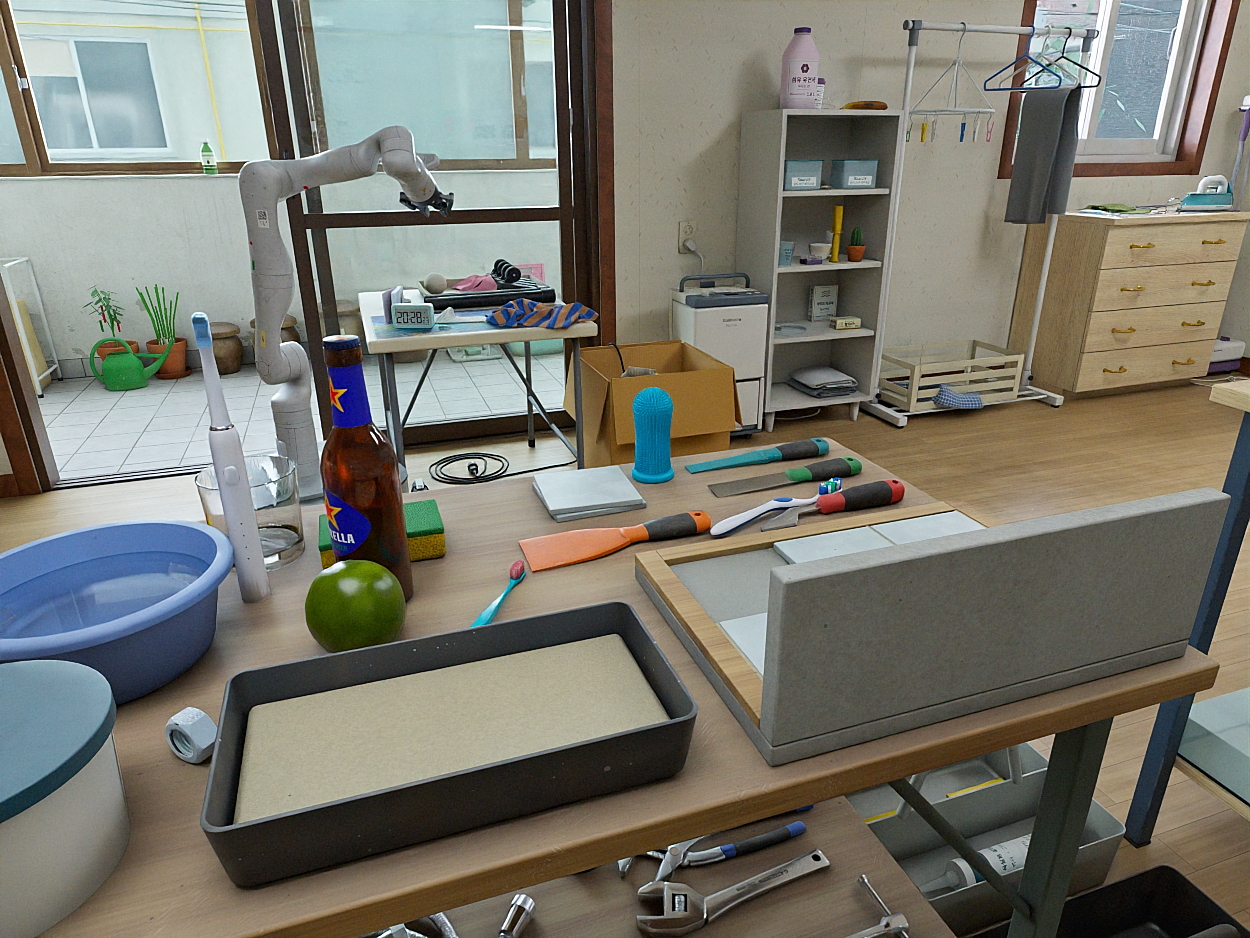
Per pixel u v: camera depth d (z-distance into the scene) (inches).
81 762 15.57
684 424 96.49
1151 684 22.86
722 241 127.19
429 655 21.77
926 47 127.16
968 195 139.23
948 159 135.47
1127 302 136.85
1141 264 134.91
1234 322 160.93
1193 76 150.55
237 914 16.06
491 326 87.72
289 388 78.60
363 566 23.47
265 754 18.60
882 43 124.53
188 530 25.82
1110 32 142.21
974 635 20.50
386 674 21.50
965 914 45.64
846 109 112.63
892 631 19.46
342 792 17.49
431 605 26.86
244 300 166.93
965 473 112.24
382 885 16.67
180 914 16.06
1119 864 51.17
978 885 44.83
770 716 19.35
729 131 121.40
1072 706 21.98
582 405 100.87
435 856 17.34
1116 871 50.68
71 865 15.90
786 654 18.57
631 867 37.89
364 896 16.43
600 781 18.51
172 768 19.85
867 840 39.29
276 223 70.22
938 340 147.95
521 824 18.15
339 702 20.34
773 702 19.10
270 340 74.22
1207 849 52.22
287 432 78.24
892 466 114.83
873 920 35.23
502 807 17.83
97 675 17.66
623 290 124.61
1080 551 20.72
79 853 16.02
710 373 96.58
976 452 119.88
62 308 156.84
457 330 85.89
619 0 109.99
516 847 17.56
